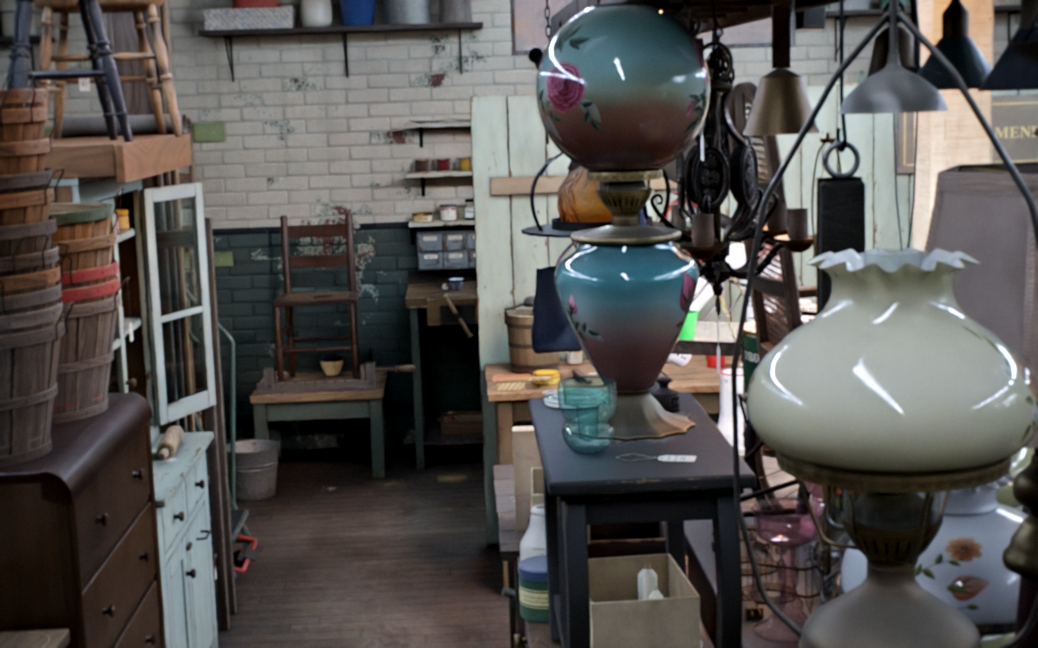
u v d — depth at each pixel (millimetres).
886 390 1129
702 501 2024
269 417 7748
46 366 3540
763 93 1769
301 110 8200
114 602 3841
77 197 4255
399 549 6560
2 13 7844
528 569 2596
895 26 1184
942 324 1170
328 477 7837
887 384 1131
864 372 1142
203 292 5389
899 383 1130
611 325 2181
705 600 2820
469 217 8193
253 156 8228
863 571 1720
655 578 2184
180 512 4640
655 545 2799
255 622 5706
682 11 2453
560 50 2139
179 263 5552
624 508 2021
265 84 8171
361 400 7753
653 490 1986
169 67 5452
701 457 2087
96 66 4527
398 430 8490
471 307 7672
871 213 6366
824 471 1178
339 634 5550
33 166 3470
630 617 2094
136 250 5120
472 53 8190
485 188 6289
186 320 5587
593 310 2181
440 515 7065
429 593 5971
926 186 4513
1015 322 1419
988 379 1140
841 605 1255
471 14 7970
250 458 7378
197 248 5381
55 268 3555
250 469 7393
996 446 1138
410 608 5804
